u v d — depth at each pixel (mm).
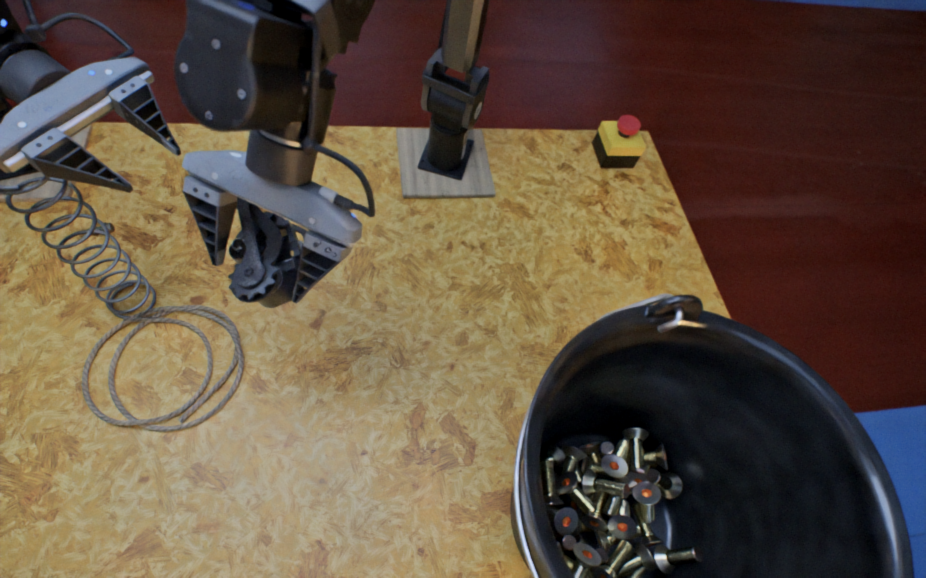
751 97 2315
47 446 564
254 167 379
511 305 739
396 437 621
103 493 548
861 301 1787
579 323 740
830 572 403
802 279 1801
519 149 905
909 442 1531
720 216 1903
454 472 610
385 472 599
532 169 885
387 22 2221
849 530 405
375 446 613
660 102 2203
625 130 856
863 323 1738
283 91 314
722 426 520
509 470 620
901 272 1886
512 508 567
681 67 2359
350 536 560
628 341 462
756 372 460
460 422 642
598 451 614
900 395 1611
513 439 640
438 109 736
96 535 528
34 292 650
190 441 587
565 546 532
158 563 524
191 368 629
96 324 640
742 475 514
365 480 592
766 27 2649
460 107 719
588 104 2128
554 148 919
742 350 454
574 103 2119
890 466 1482
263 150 371
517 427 649
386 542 562
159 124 476
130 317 638
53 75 433
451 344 695
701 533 557
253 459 586
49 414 580
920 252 1954
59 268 671
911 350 1708
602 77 2236
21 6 1952
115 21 1983
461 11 614
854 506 407
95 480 554
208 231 443
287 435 605
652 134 2088
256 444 595
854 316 1748
